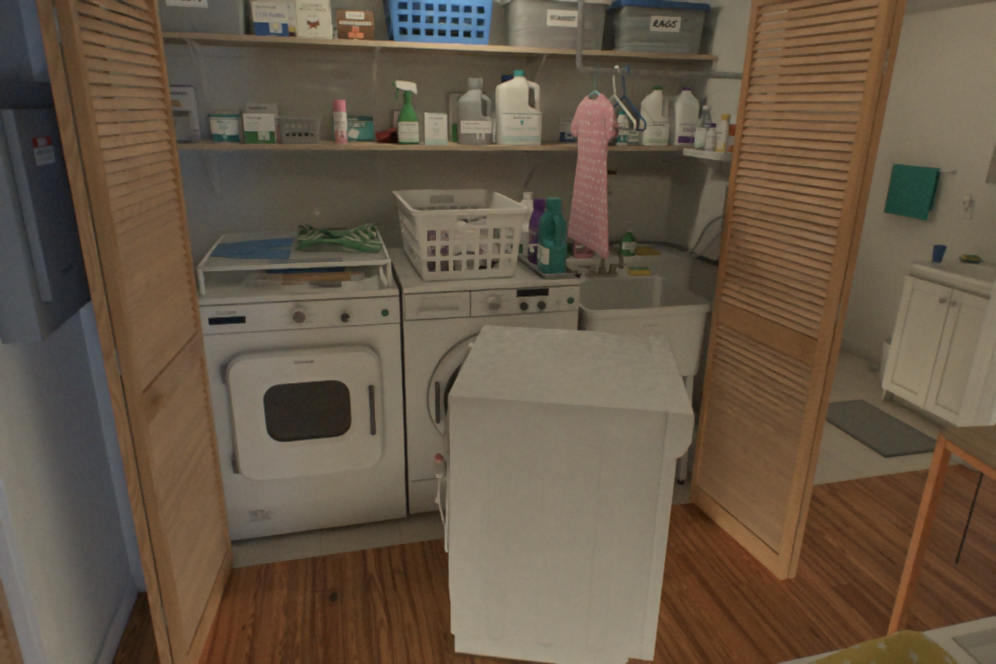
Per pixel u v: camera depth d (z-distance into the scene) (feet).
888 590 7.657
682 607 7.333
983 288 10.598
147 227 5.562
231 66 8.984
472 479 5.963
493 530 6.119
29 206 4.686
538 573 6.197
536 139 9.237
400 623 7.029
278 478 7.936
